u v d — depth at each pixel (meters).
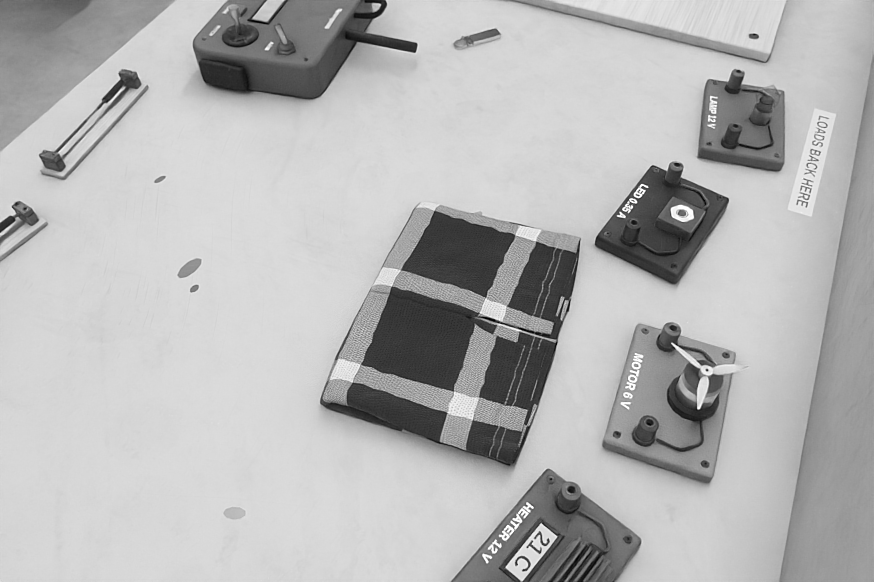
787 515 0.467
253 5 0.732
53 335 0.548
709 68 0.733
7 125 1.892
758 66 0.735
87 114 0.694
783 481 0.480
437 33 0.769
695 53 0.748
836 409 0.450
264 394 0.519
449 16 0.786
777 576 0.445
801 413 0.509
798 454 0.491
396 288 0.551
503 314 0.547
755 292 0.570
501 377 0.516
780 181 0.641
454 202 0.627
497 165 0.653
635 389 0.507
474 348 0.530
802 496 0.455
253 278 0.579
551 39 0.762
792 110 0.696
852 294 0.505
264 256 0.592
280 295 0.570
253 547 0.456
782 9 0.772
